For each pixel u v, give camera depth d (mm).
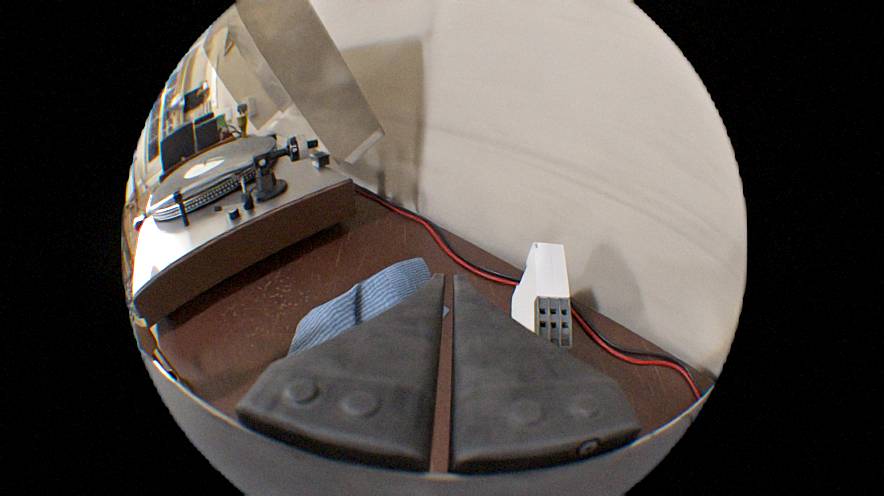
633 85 182
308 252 361
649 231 231
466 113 330
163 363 181
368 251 365
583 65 209
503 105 292
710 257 178
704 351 195
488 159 339
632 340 246
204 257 253
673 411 159
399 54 355
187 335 229
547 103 256
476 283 322
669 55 127
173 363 189
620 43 166
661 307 242
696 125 146
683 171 180
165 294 216
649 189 216
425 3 282
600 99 215
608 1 139
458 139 357
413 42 329
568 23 192
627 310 278
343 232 399
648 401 183
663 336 247
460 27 274
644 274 249
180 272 230
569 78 226
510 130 301
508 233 364
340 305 245
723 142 118
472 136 340
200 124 559
